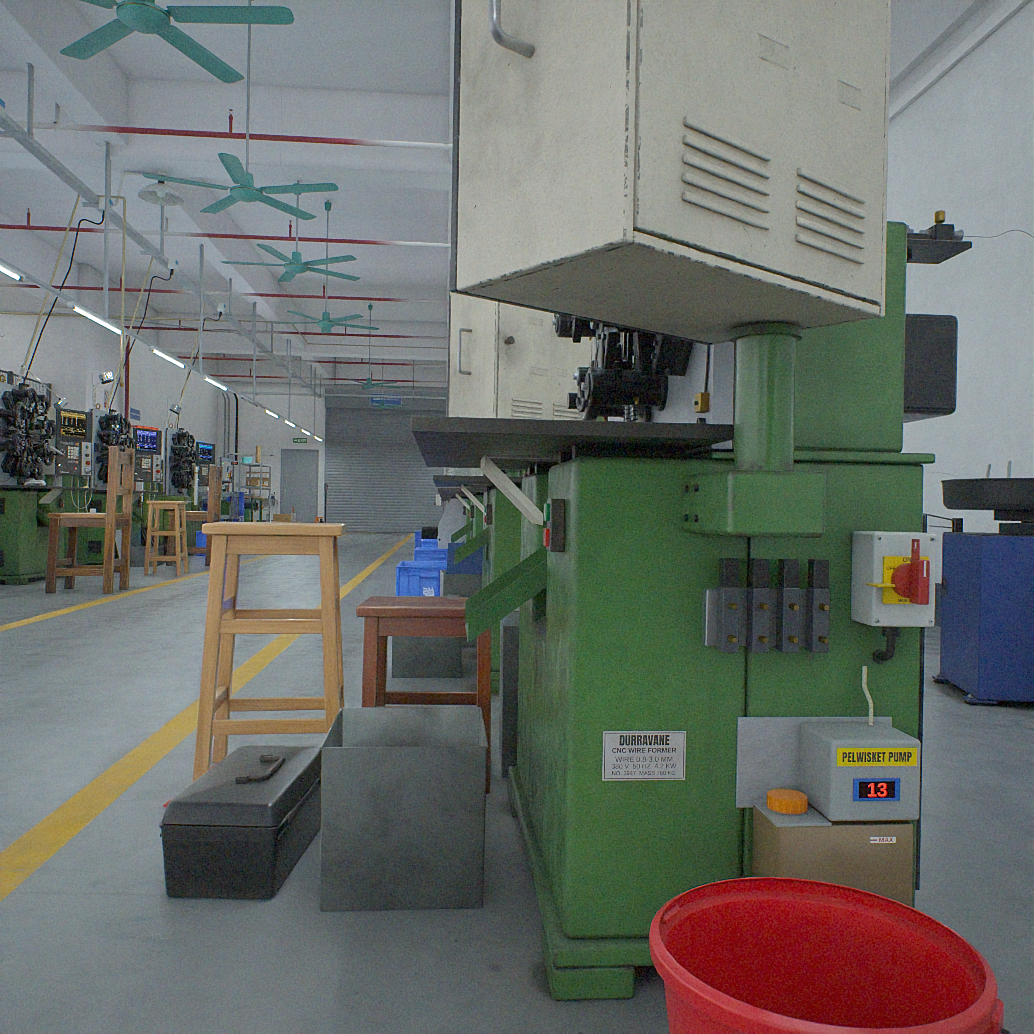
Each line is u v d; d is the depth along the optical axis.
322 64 7.897
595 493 1.276
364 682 2.157
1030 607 3.245
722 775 1.295
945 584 3.682
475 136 0.936
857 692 1.312
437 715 1.835
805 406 1.333
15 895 1.567
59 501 7.968
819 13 0.952
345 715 1.819
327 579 2.194
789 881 1.013
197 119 8.268
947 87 5.623
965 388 5.370
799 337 1.105
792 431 1.102
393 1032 1.180
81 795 2.105
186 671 3.674
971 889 1.665
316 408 23.393
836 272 0.981
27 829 1.882
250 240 13.216
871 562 1.246
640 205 0.780
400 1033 1.178
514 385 2.913
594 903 1.280
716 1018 0.758
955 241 1.707
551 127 0.845
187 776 2.266
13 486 7.189
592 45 0.804
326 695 2.183
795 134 0.928
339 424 23.429
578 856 1.277
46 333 14.650
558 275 0.890
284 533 2.167
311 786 1.789
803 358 1.332
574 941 1.278
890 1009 0.939
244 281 13.107
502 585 1.810
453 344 3.035
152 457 10.467
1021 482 3.221
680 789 1.290
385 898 1.534
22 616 5.310
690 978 0.791
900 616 1.242
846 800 1.192
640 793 1.284
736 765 1.296
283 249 13.652
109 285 15.646
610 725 1.280
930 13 5.705
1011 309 4.945
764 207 0.887
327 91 8.368
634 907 1.285
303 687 3.394
